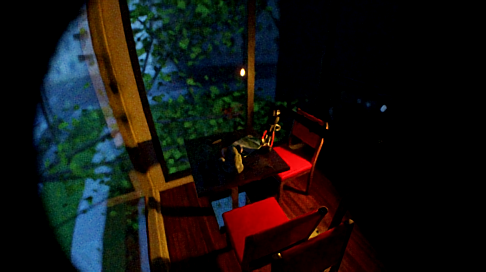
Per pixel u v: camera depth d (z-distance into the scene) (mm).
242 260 961
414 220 1738
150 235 1524
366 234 1661
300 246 730
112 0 1137
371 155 775
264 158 1447
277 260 678
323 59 2303
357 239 1626
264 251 887
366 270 1384
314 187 2193
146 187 1961
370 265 1415
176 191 2139
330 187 2189
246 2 1602
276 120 1362
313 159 1798
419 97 4104
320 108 2602
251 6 1611
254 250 829
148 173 1950
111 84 1368
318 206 1962
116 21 1223
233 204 1801
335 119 797
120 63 1375
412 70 3357
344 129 783
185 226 1764
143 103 1627
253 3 1604
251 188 2183
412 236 1589
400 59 2984
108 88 1419
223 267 1453
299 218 840
